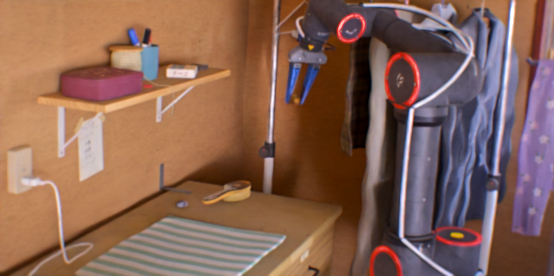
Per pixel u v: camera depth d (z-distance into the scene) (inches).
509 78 98.59
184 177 100.56
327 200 114.04
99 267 69.57
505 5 100.40
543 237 103.84
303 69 111.82
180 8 93.79
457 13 102.80
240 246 76.77
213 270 70.64
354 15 78.04
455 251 70.53
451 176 90.57
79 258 72.22
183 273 69.60
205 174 106.38
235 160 115.48
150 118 90.46
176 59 94.54
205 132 104.74
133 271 69.33
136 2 84.29
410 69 64.77
